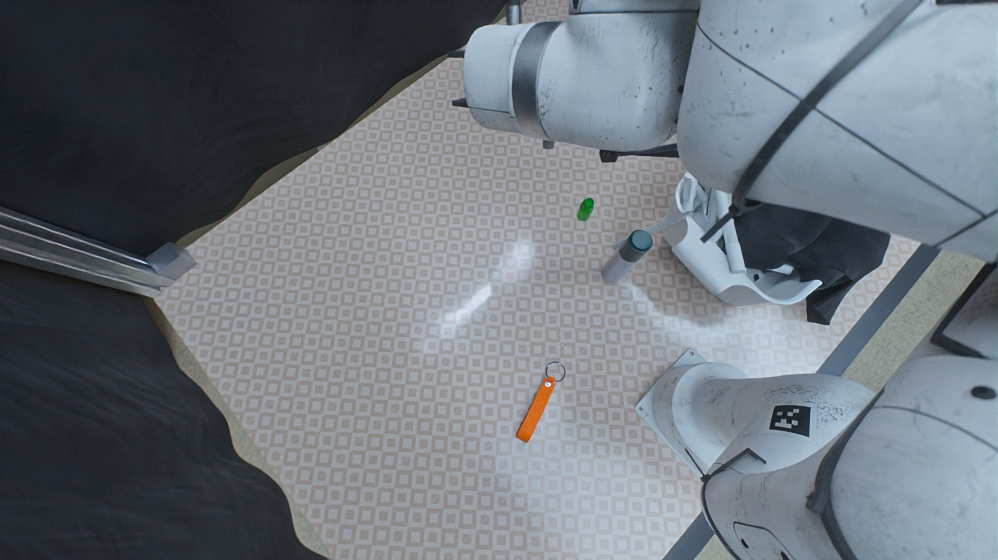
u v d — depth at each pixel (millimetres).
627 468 541
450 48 737
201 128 540
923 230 138
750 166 170
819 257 528
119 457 394
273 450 548
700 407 464
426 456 546
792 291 530
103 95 428
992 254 128
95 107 427
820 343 589
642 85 220
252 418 560
